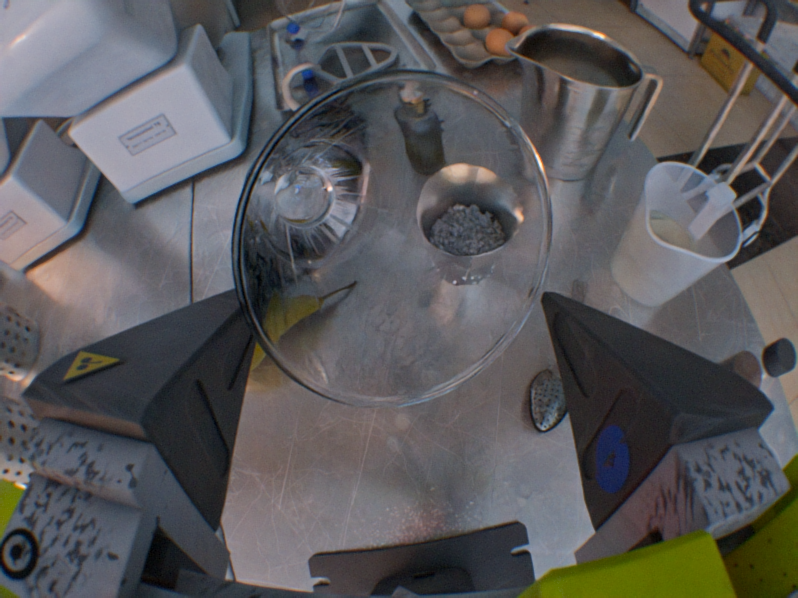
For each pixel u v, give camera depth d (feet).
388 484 0.979
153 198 1.544
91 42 0.630
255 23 7.909
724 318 1.032
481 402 1.044
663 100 5.326
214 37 1.583
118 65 0.849
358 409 1.073
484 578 0.817
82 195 1.528
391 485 0.977
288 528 0.948
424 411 1.052
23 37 0.484
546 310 0.316
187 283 1.319
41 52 0.547
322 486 0.992
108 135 1.162
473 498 0.939
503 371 1.072
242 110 1.552
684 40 5.802
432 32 1.850
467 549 0.857
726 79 5.298
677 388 0.166
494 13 1.843
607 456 0.204
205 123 1.317
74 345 1.276
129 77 0.987
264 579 0.885
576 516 0.877
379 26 1.916
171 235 1.429
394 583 0.781
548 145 1.196
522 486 0.935
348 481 0.992
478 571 0.827
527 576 0.803
